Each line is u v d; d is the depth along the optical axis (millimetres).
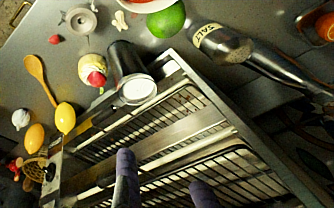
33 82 448
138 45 381
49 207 363
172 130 259
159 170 444
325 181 283
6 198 636
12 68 427
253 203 285
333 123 308
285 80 297
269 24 345
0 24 1393
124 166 99
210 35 304
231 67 401
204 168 294
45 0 338
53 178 407
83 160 449
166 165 438
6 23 1386
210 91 249
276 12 332
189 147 271
